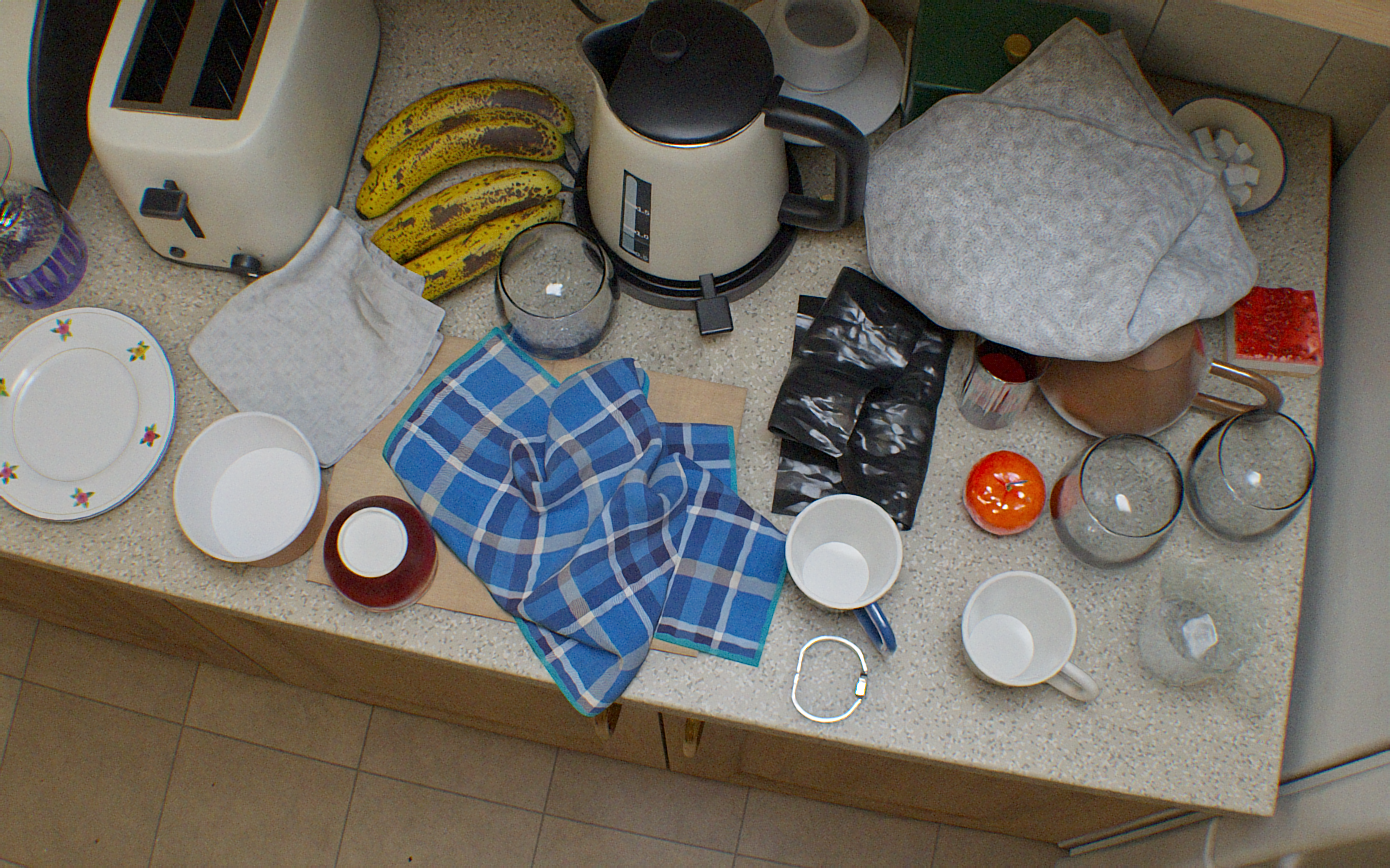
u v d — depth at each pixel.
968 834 2.012
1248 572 1.188
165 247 1.228
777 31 1.230
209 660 1.882
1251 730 1.150
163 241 1.216
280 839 2.005
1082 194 1.120
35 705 2.055
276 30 1.116
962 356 1.242
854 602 1.102
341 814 2.017
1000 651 1.163
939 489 1.208
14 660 2.074
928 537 1.197
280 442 1.197
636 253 1.205
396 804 2.022
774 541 1.181
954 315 1.127
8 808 2.009
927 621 1.177
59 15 1.177
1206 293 1.095
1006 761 1.144
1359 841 1.010
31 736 2.041
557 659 1.164
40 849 1.993
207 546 1.137
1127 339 1.047
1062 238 1.110
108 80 1.105
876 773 1.548
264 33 1.114
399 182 1.247
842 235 1.273
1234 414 1.185
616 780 2.034
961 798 1.614
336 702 2.062
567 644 1.164
